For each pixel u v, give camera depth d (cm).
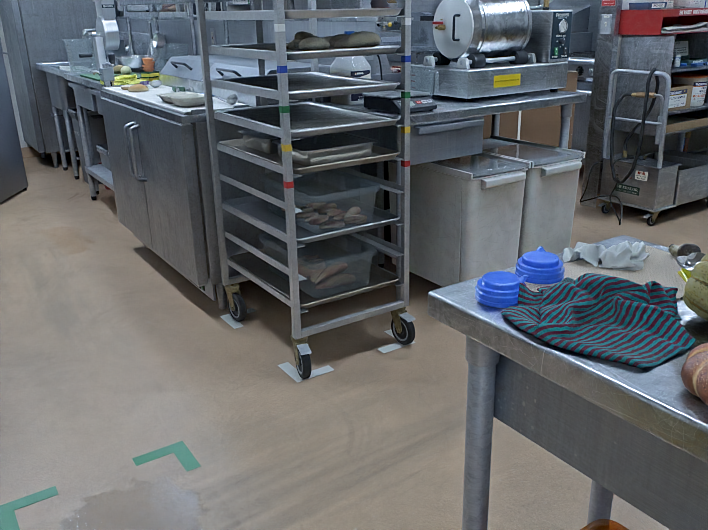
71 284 351.2
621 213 426.3
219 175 286.9
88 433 226.5
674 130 428.5
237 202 295.3
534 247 313.6
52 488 200.7
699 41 448.2
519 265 103.1
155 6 498.0
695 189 433.9
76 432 227.2
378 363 266.9
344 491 196.7
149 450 217.0
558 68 318.5
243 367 266.0
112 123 363.8
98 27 468.4
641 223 429.5
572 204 319.6
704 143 514.2
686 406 70.8
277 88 239.9
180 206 299.2
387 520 185.3
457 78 295.3
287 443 218.9
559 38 313.4
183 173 287.2
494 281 95.4
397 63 640.9
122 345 285.7
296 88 238.3
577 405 91.3
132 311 318.0
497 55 311.1
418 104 271.0
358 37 239.5
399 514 187.4
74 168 568.9
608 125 431.2
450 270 304.3
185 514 189.2
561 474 202.1
